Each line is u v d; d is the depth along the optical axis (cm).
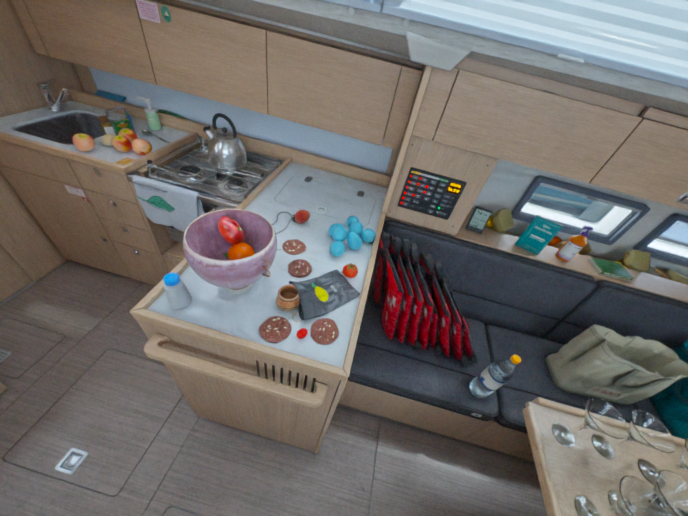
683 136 92.1
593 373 121.6
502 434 133.8
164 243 158.9
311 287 91.0
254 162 160.3
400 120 127.3
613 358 112.8
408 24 78.2
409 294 101.9
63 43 135.8
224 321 79.5
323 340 80.1
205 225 81.6
